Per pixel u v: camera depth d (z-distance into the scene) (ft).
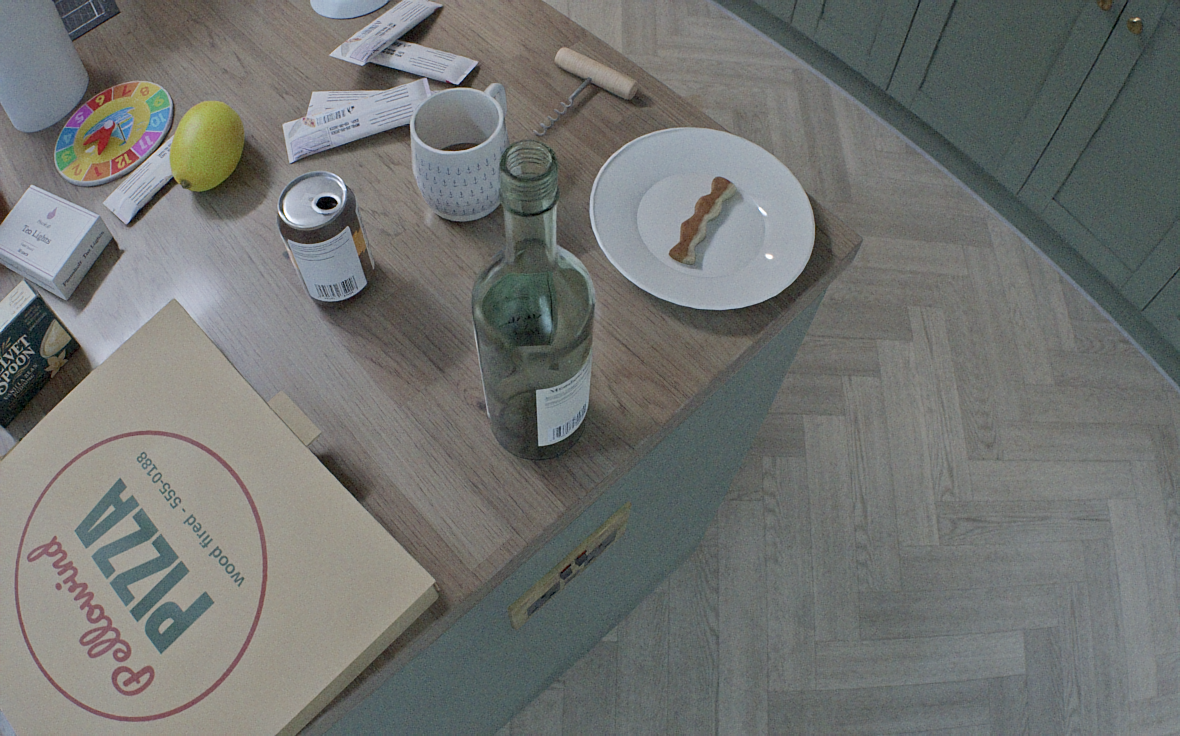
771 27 7.005
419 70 2.740
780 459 5.397
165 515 1.940
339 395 2.257
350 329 2.346
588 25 7.173
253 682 1.772
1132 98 4.430
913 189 6.416
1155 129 4.413
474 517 2.115
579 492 2.146
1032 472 5.350
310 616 1.845
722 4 7.270
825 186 6.394
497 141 2.271
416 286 2.408
